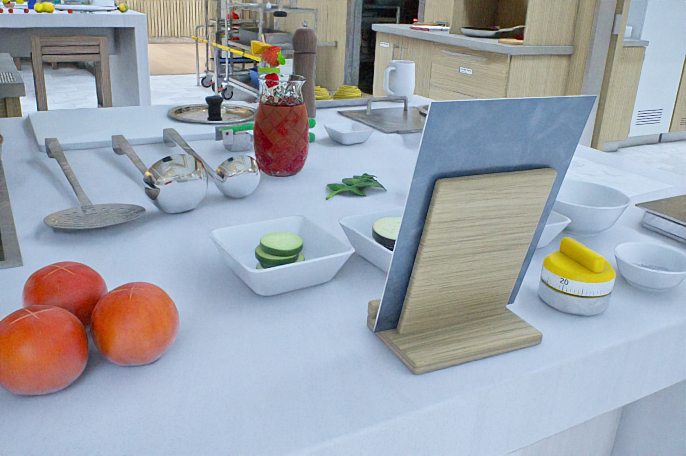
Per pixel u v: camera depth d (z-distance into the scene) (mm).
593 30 3311
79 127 1153
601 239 794
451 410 477
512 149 474
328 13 5739
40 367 432
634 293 656
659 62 5073
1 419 429
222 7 7739
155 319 479
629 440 1172
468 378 501
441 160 451
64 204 819
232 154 1078
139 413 443
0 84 2272
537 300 631
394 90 1590
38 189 868
